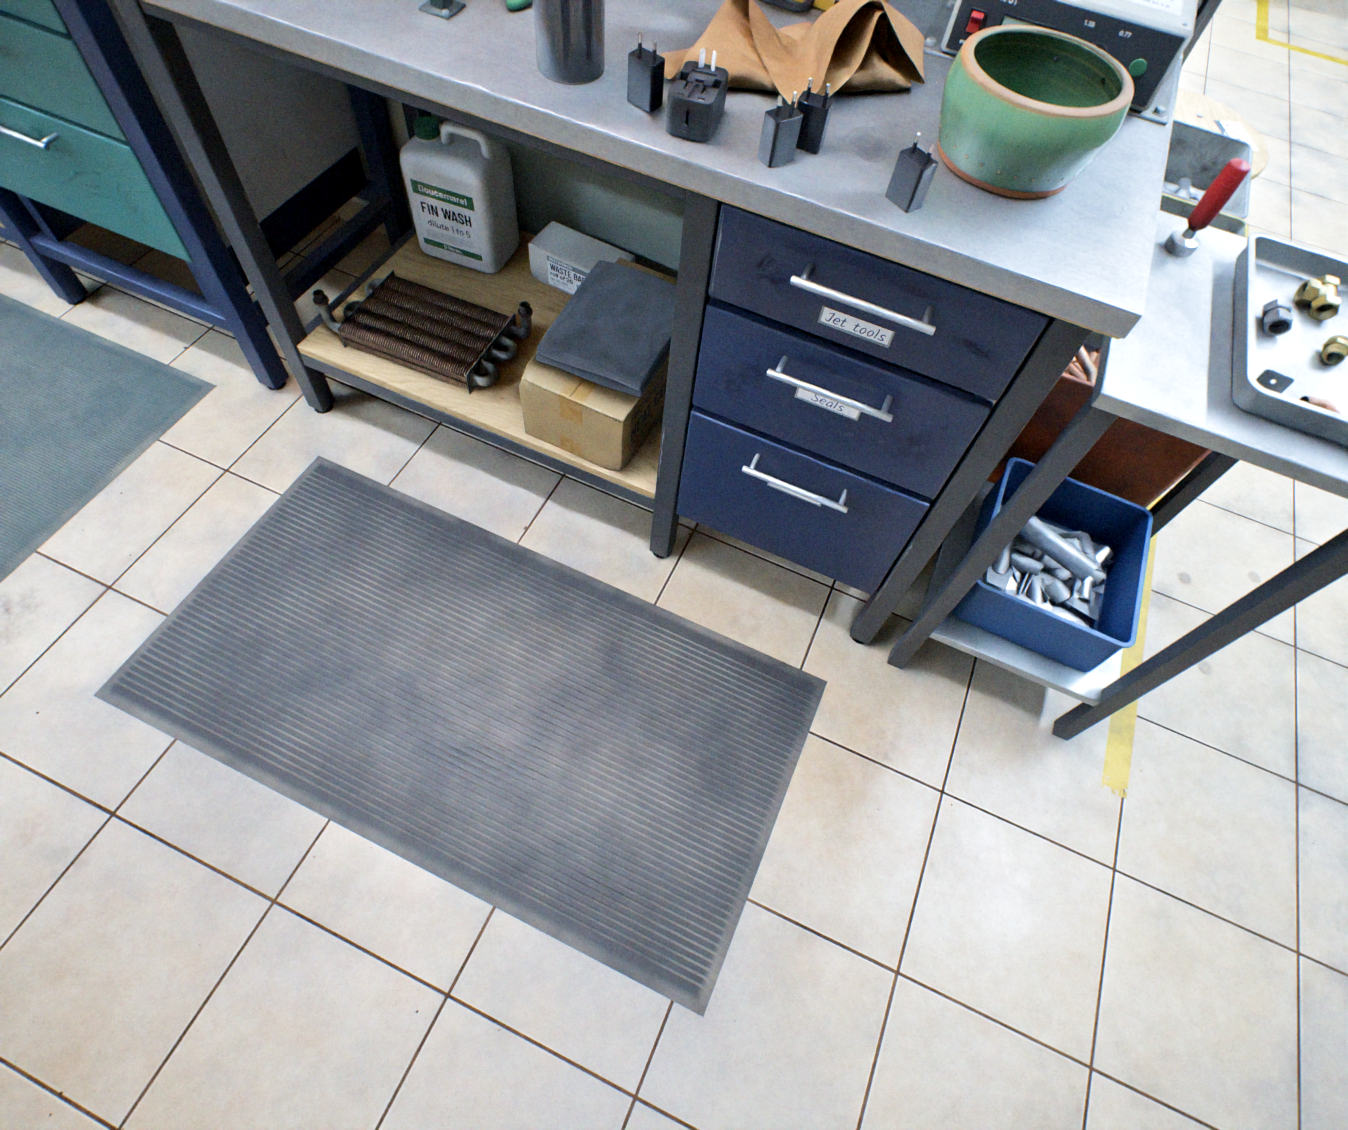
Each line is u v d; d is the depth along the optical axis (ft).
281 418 5.337
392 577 4.754
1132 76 2.879
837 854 4.121
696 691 4.530
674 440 3.972
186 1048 3.449
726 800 4.212
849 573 4.223
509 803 4.108
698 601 4.857
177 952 3.637
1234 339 2.861
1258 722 4.746
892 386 3.096
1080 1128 3.571
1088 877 4.168
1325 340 2.914
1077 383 4.184
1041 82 2.739
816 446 3.550
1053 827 4.296
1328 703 4.858
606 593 4.816
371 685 4.381
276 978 3.615
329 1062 3.464
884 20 2.722
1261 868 4.274
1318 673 4.967
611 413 4.109
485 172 4.726
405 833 3.983
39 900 3.704
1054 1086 3.649
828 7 3.211
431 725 4.287
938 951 3.914
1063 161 2.461
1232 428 2.639
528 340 5.022
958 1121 3.546
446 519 5.005
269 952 3.667
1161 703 4.757
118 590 4.571
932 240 2.460
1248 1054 3.788
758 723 4.453
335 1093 3.408
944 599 3.990
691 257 3.028
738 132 2.691
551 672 4.516
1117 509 4.451
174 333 5.663
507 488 5.187
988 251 2.455
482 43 2.858
